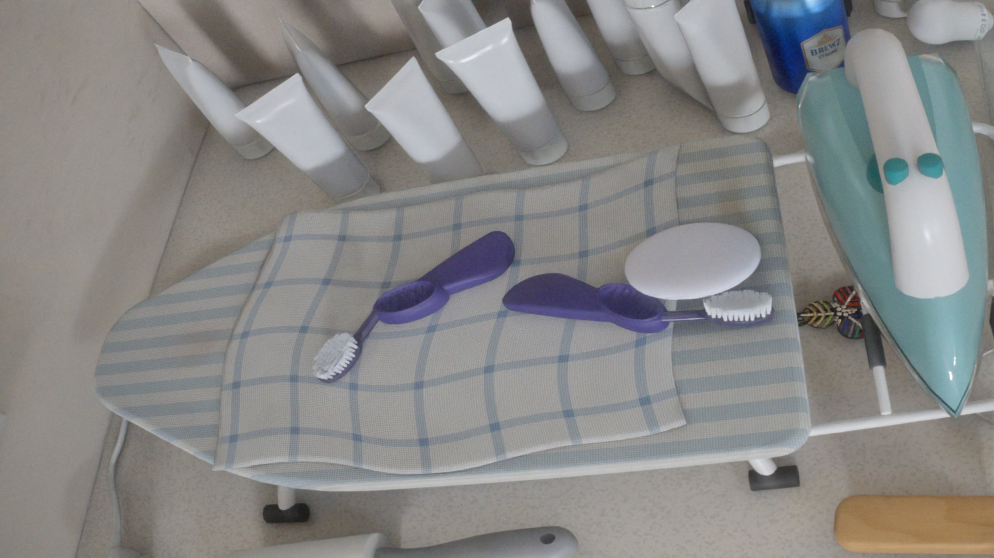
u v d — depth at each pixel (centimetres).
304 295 72.2
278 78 105.2
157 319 75.0
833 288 69.8
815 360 66.6
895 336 55.9
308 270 73.7
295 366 68.1
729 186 67.9
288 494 67.9
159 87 96.7
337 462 61.8
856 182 57.4
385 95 74.0
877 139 52.0
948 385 52.0
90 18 88.0
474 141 89.9
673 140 83.3
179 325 73.9
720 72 75.0
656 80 88.6
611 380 60.5
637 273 62.1
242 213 92.6
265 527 69.6
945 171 55.7
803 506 60.1
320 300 71.4
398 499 68.3
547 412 60.3
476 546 60.6
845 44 77.8
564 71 83.6
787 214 75.1
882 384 56.4
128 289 86.6
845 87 61.6
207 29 98.6
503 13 97.0
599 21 83.9
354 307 70.1
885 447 61.1
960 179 55.7
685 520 61.7
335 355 65.6
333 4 95.9
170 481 74.6
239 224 91.7
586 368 61.6
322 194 91.0
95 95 87.1
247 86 106.0
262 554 62.8
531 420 60.2
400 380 64.9
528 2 95.8
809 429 55.5
